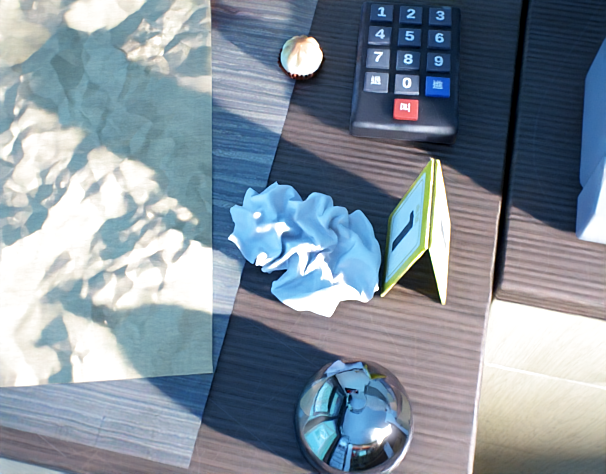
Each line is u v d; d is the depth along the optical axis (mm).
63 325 551
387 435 469
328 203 561
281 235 570
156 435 513
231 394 527
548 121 626
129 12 693
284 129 631
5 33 685
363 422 466
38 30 686
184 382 530
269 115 635
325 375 491
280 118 633
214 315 553
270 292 562
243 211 567
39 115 641
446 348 538
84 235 586
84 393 528
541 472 1054
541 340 641
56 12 696
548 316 595
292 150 621
